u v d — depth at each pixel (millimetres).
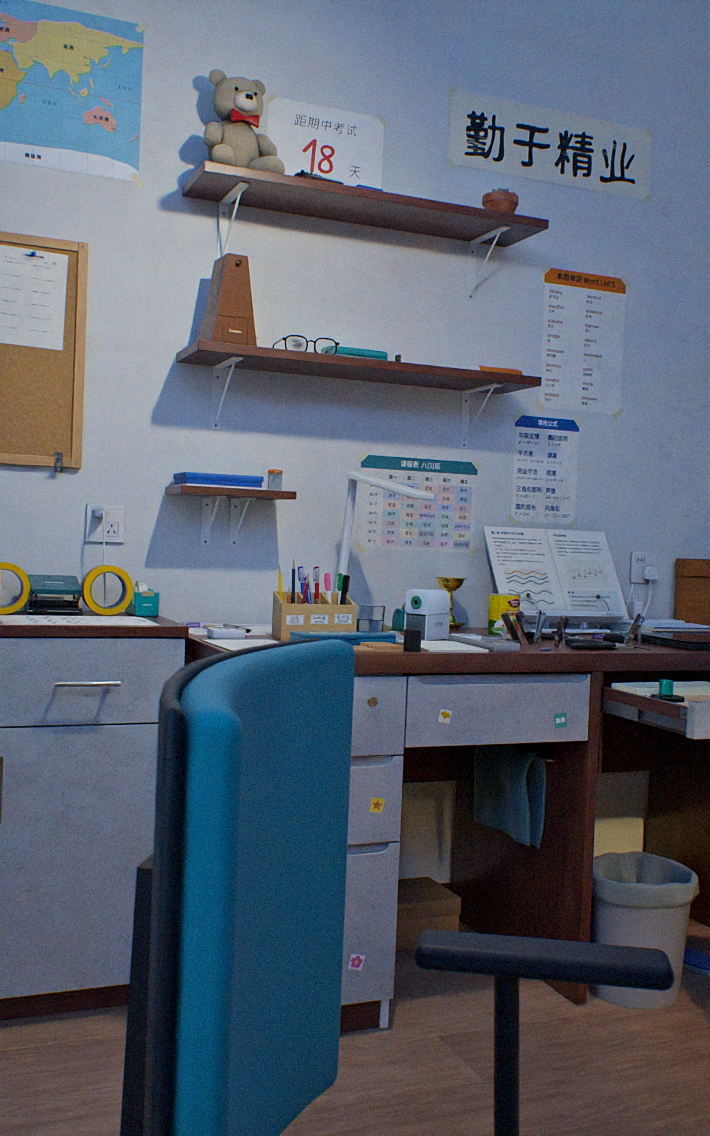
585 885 2378
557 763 2475
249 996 756
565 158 2979
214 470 2650
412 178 2812
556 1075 2069
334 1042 916
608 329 3056
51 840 2170
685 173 3131
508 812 2593
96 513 2514
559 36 2956
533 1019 2308
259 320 2676
